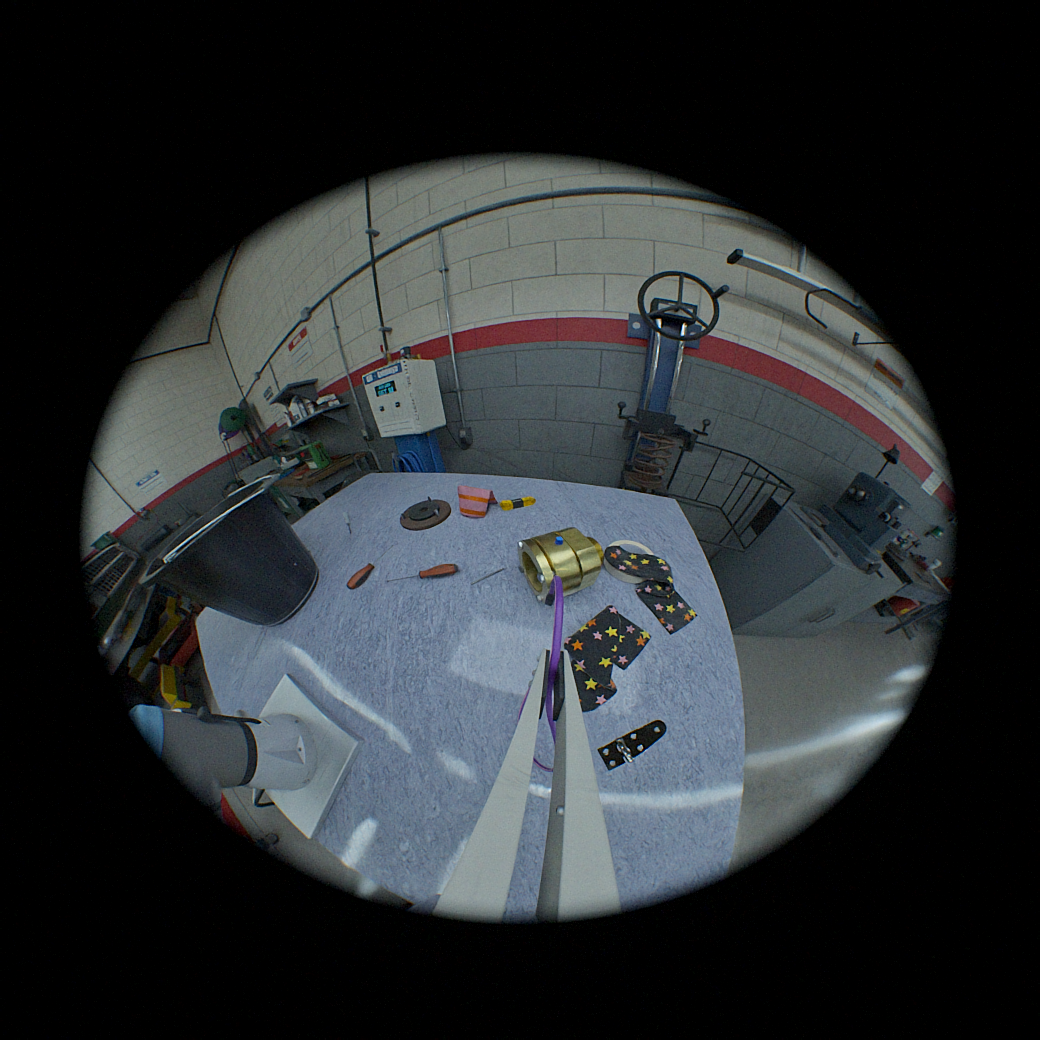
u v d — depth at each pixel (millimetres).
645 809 71
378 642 265
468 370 830
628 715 177
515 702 206
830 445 356
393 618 302
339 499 684
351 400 1093
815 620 456
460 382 891
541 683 64
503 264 356
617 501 562
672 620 271
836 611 386
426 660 250
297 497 1989
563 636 278
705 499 948
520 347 689
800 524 493
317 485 1164
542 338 633
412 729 169
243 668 164
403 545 447
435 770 128
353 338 699
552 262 324
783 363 284
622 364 630
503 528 481
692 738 130
